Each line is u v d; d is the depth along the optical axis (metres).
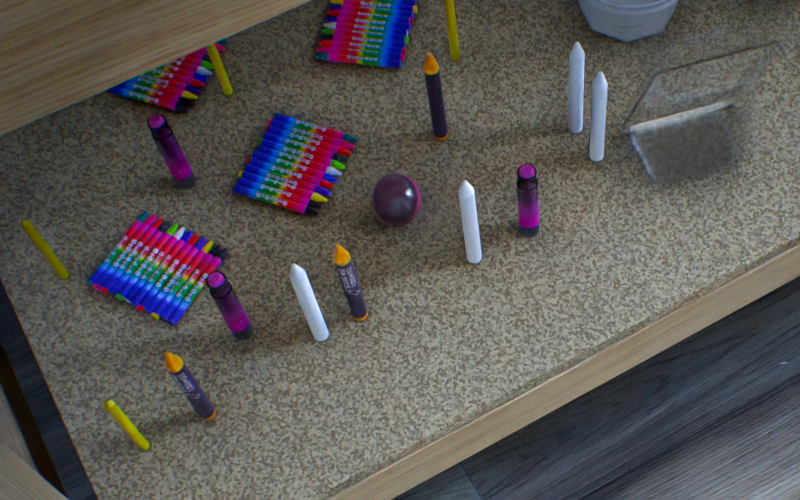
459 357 1.013
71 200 1.089
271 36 1.175
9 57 0.458
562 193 1.088
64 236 1.072
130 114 1.133
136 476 0.967
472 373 1.006
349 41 1.163
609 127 1.121
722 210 1.078
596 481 1.205
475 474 1.209
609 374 1.087
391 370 1.008
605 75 1.150
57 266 1.032
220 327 1.028
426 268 1.053
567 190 1.089
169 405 0.995
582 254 1.058
